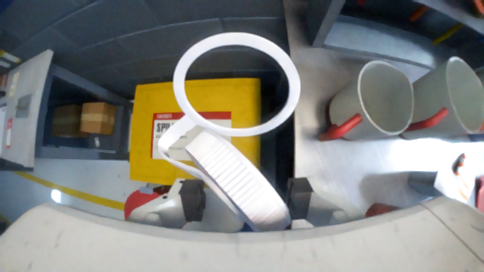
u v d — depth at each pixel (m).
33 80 0.502
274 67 0.882
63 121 1.049
